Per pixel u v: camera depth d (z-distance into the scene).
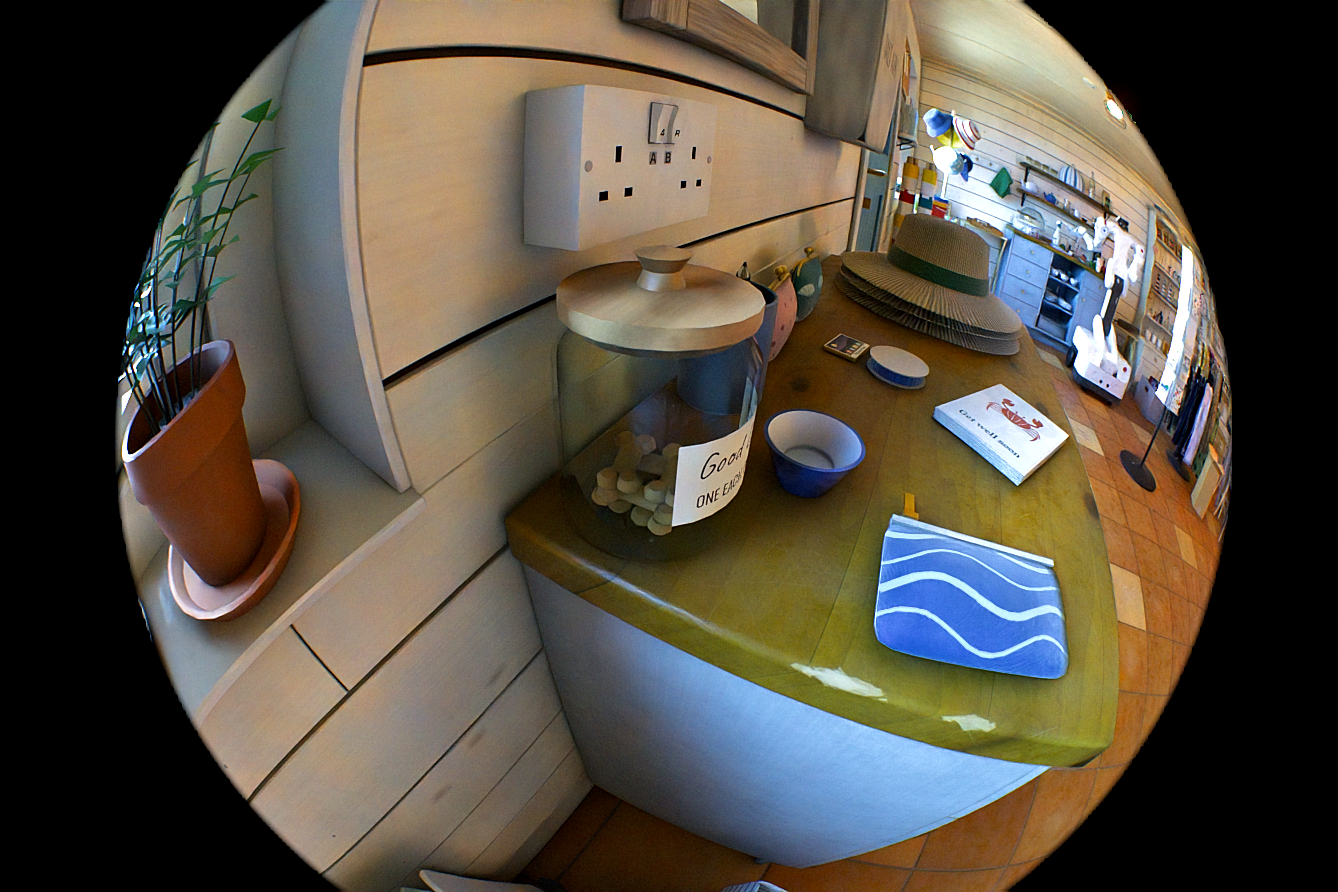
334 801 0.181
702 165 0.295
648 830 0.701
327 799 0.174
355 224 0.144
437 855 0.313
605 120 0.197
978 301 0.630
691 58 0.288
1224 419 1.884
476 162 0.185
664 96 0.226
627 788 0.607
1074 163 2.497
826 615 0.249
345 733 0.199
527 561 0.303
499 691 0.361
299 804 0.144
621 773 0.557
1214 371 1.264
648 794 0.571
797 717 0.267
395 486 0.217
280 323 0.218
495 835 0.435
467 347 0.231
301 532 0.186
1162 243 2.018
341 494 0.212
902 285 0.640
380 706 0.229
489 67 0.159
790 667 0.227
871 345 0.558
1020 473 0.346
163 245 0.104
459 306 0.215
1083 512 0.323
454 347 0.229
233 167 0.128
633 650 0.316
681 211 0.295
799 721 0.269
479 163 0.187
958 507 0.327
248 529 0.150
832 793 0.312
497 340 0.248
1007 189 3.066
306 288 0.181
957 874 0.496
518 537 0.293
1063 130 2.365
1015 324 0.619
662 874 0.615
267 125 0.136
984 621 0.216
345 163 0.125
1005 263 3.222
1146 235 2.249
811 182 0.683
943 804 0.254
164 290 0.125
